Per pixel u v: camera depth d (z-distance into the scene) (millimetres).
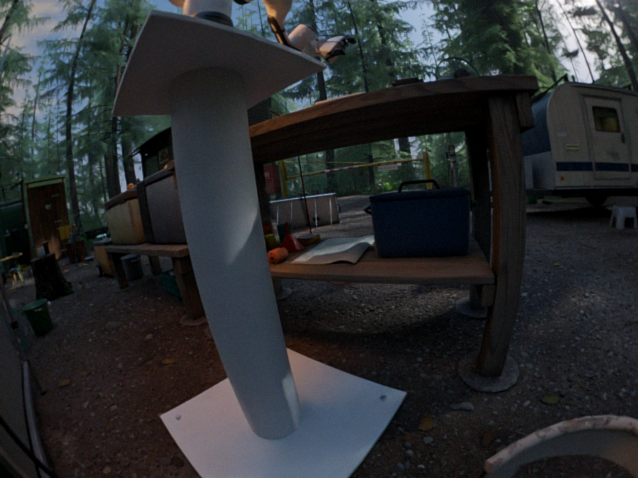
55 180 4397
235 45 293
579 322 574
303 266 822
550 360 493
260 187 1316
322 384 665
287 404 480
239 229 399
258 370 435
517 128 405
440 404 510
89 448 319
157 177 1195
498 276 495
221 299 402
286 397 479
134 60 242
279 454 426
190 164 361
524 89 359
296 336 978
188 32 229
